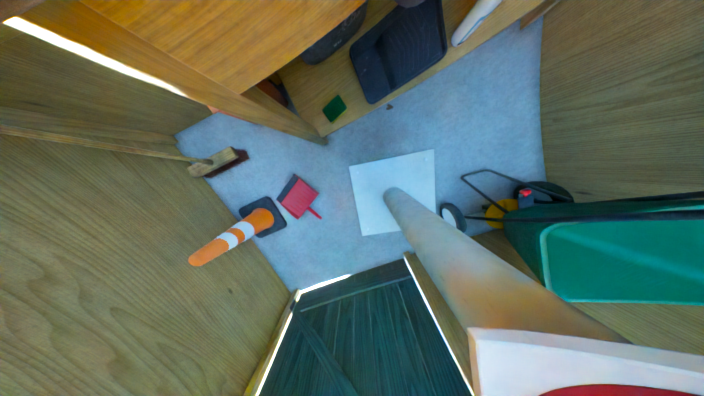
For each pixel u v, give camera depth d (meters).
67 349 0.553
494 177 0.918
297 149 0.938
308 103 0.667
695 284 0.551
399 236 1.078
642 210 0.471
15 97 0.608
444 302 0.758
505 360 0.153
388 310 0.834
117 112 0.725
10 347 0.514
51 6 0.121
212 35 0.130
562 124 0.772
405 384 0.598
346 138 0.900
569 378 0.150
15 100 0.616
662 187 0.664
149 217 0.759
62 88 0.605
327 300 1.058
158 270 0.718
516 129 0.842
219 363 0.786
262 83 0.679
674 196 0.522
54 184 0.635
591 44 0.657
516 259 0.813
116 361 0.597
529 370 0.153
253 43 0.146
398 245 1.101
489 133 0.851
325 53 0.576
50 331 0.545
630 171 0.693
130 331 0.627
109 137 0.782
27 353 0.523
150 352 0.646
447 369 0.587
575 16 0.669
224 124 0.923
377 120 0.861
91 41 0.137
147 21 0.114
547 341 0.148
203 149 0.977
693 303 0.532
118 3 0.106
